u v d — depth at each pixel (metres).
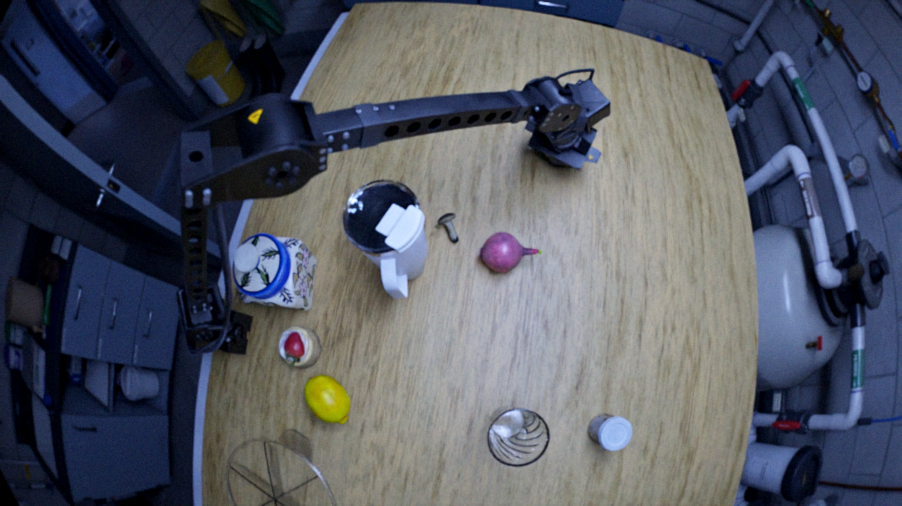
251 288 0.510
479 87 0.813
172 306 1.363
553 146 0.618
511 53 0.857
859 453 0.481
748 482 0.744
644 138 0.770
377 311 0.642
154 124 1.997
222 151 1.855
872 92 0.504
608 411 0.577
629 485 0.524
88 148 2.011
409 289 0.655
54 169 0.505
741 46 1.423
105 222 1.126
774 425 0.730
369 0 1.206
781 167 0.748
